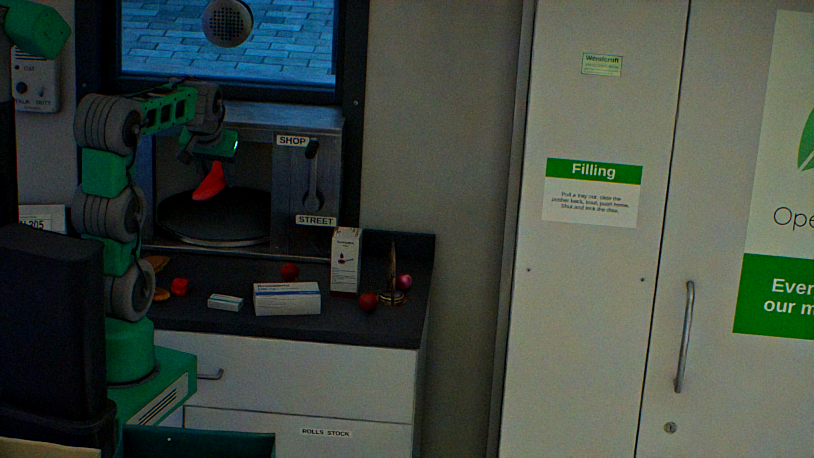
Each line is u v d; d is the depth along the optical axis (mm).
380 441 3809
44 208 3803
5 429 3173
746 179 3216
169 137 4104
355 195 3962
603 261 3311
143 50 8144
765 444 3479
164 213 4083
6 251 3013
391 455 3824
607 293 3342
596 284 3334
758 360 3392
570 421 3478
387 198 3967
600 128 3185
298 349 3713
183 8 8761
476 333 4118
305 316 3739
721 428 3467
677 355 3396
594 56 3119
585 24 3092
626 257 3304
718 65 3114
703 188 3229
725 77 3124
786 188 3219
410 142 3900
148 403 3306
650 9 3072
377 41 3791
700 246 3285
